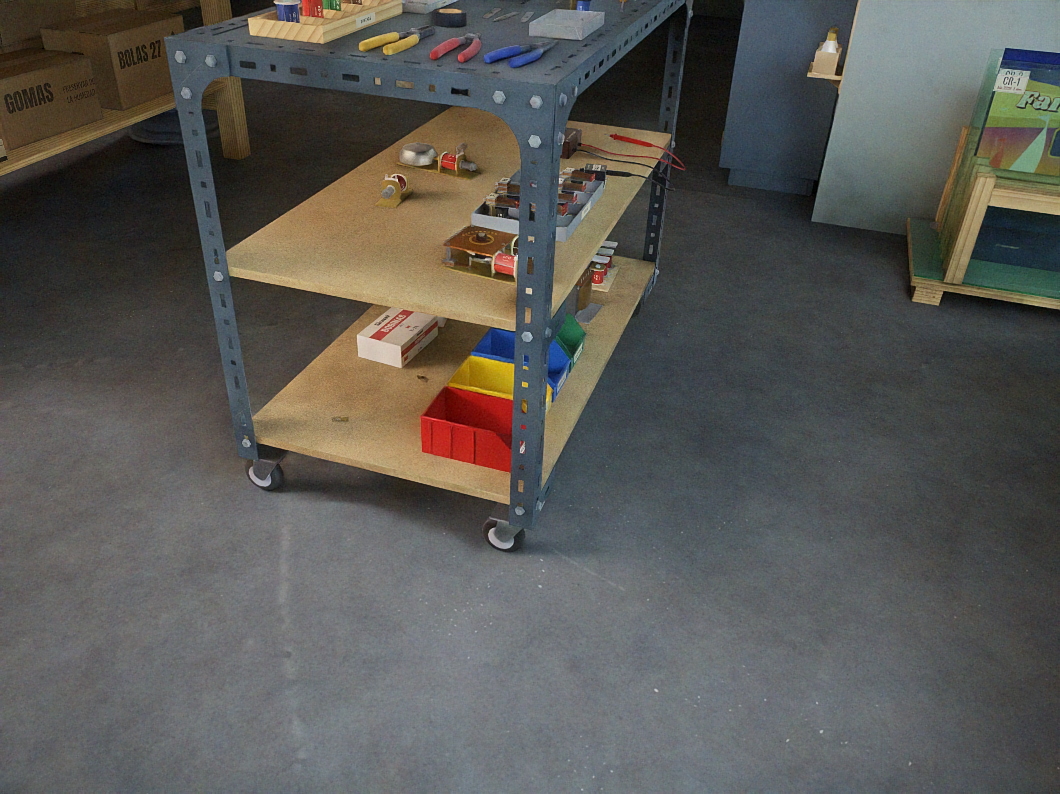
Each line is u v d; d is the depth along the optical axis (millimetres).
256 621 1393
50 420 1820
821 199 2848
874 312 2363
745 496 1696
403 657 1344
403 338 1752
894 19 2528
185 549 1521
